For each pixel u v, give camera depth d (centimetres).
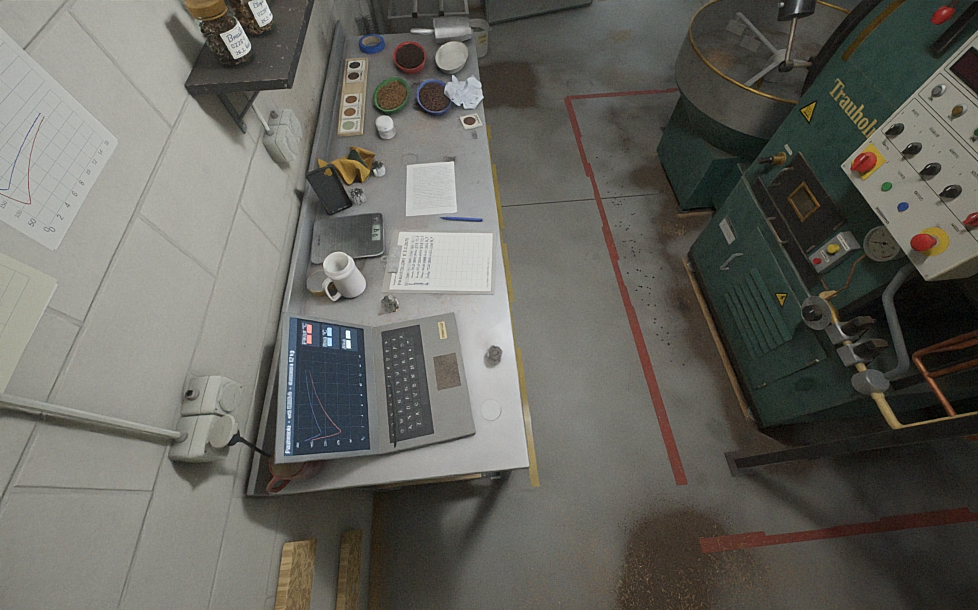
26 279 45.4
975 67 79.9
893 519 159.9
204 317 74.1
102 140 56.4
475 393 96.8
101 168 55.9
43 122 48.7
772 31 211.5
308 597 98.2
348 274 101.1
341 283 103.0
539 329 202.9
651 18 350.5
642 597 148.3
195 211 74.3
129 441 56.6
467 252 117.2
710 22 206.4
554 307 209.1
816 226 136.0
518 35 339.0
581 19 350.8
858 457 171.6
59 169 50.2
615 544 156.7
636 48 327.6
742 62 197.8
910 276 107.3
